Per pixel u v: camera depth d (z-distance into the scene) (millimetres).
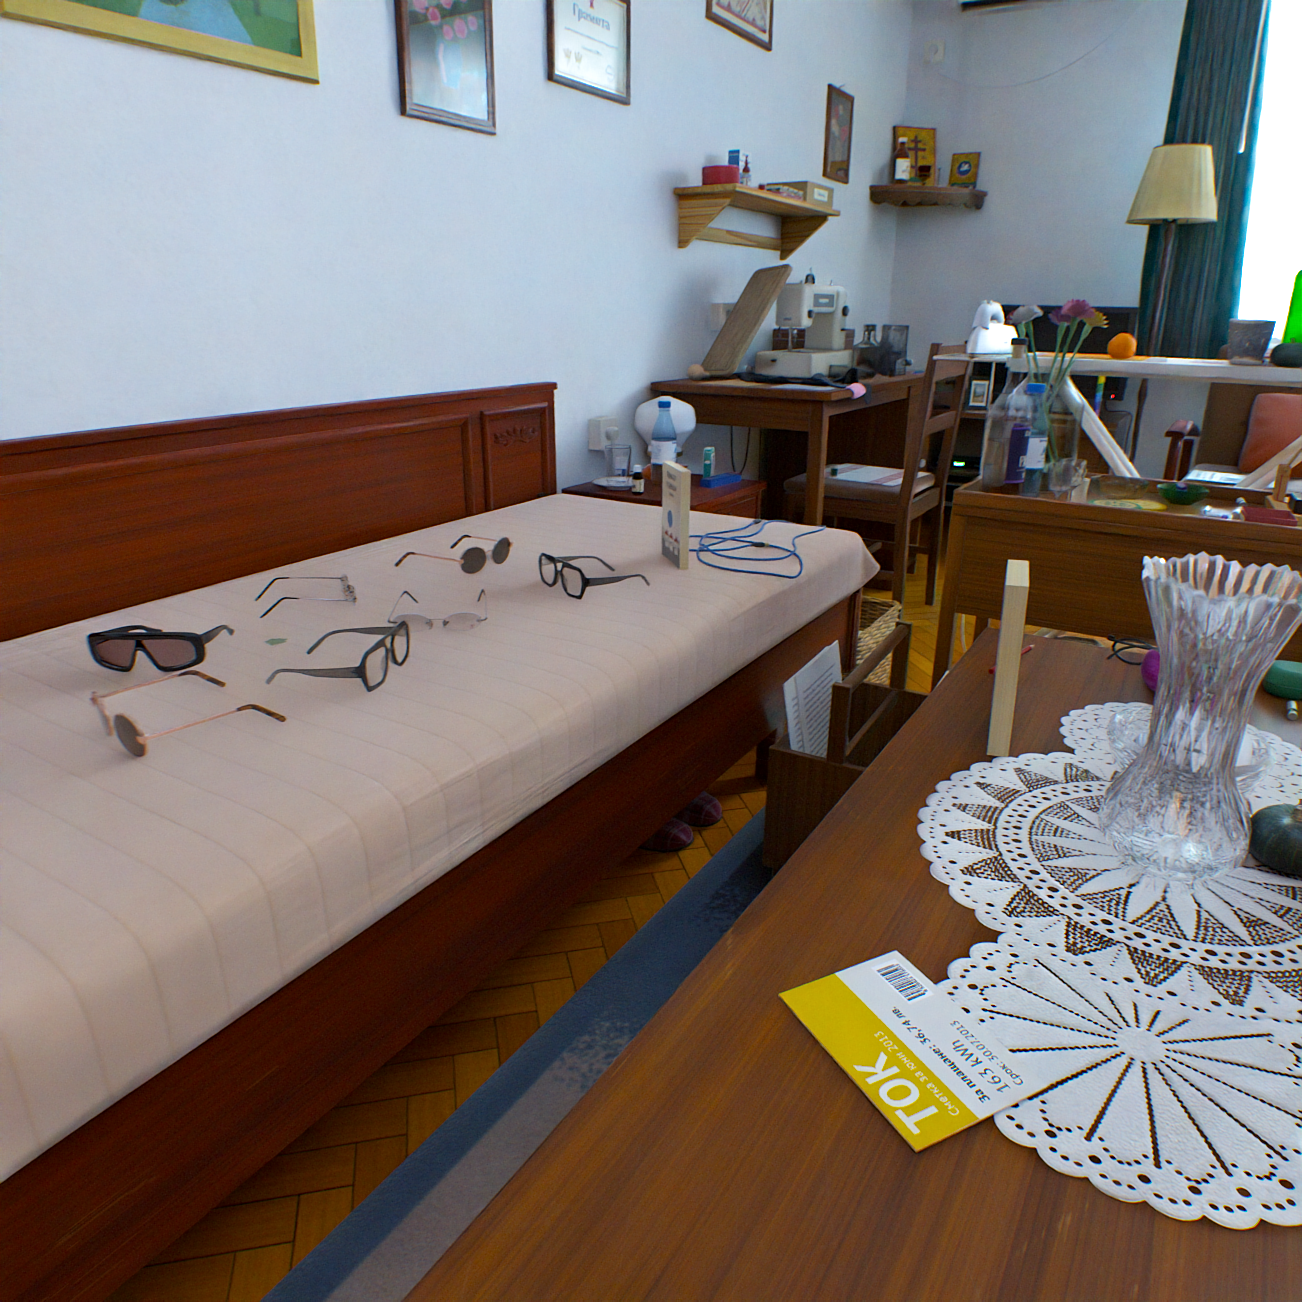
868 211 3886
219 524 1543
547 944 1447
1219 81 3267
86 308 1339
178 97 1389
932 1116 547
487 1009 1309
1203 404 3772
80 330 1338
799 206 2875
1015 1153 526
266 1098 818
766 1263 463
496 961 1089
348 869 824
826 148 3393
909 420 3092
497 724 1015
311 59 1553
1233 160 3260
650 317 2625
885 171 3971
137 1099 703
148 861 746
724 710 1513
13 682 1105
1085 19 3586
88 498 1349
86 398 1365
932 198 3853
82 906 688
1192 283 3452
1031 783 948
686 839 1695
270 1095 822
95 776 884
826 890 772
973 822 871
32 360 1290
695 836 1749
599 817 1233
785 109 3083
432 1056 1224
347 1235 970
